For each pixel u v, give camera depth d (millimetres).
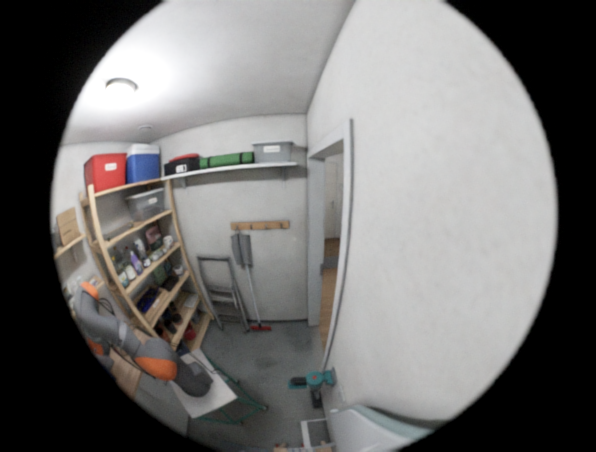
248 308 1735
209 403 262
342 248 467
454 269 106
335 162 3957
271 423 437
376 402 142
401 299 193
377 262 281
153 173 985
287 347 1450
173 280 1258
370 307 292
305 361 1256
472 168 83
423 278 154
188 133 1125
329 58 425
